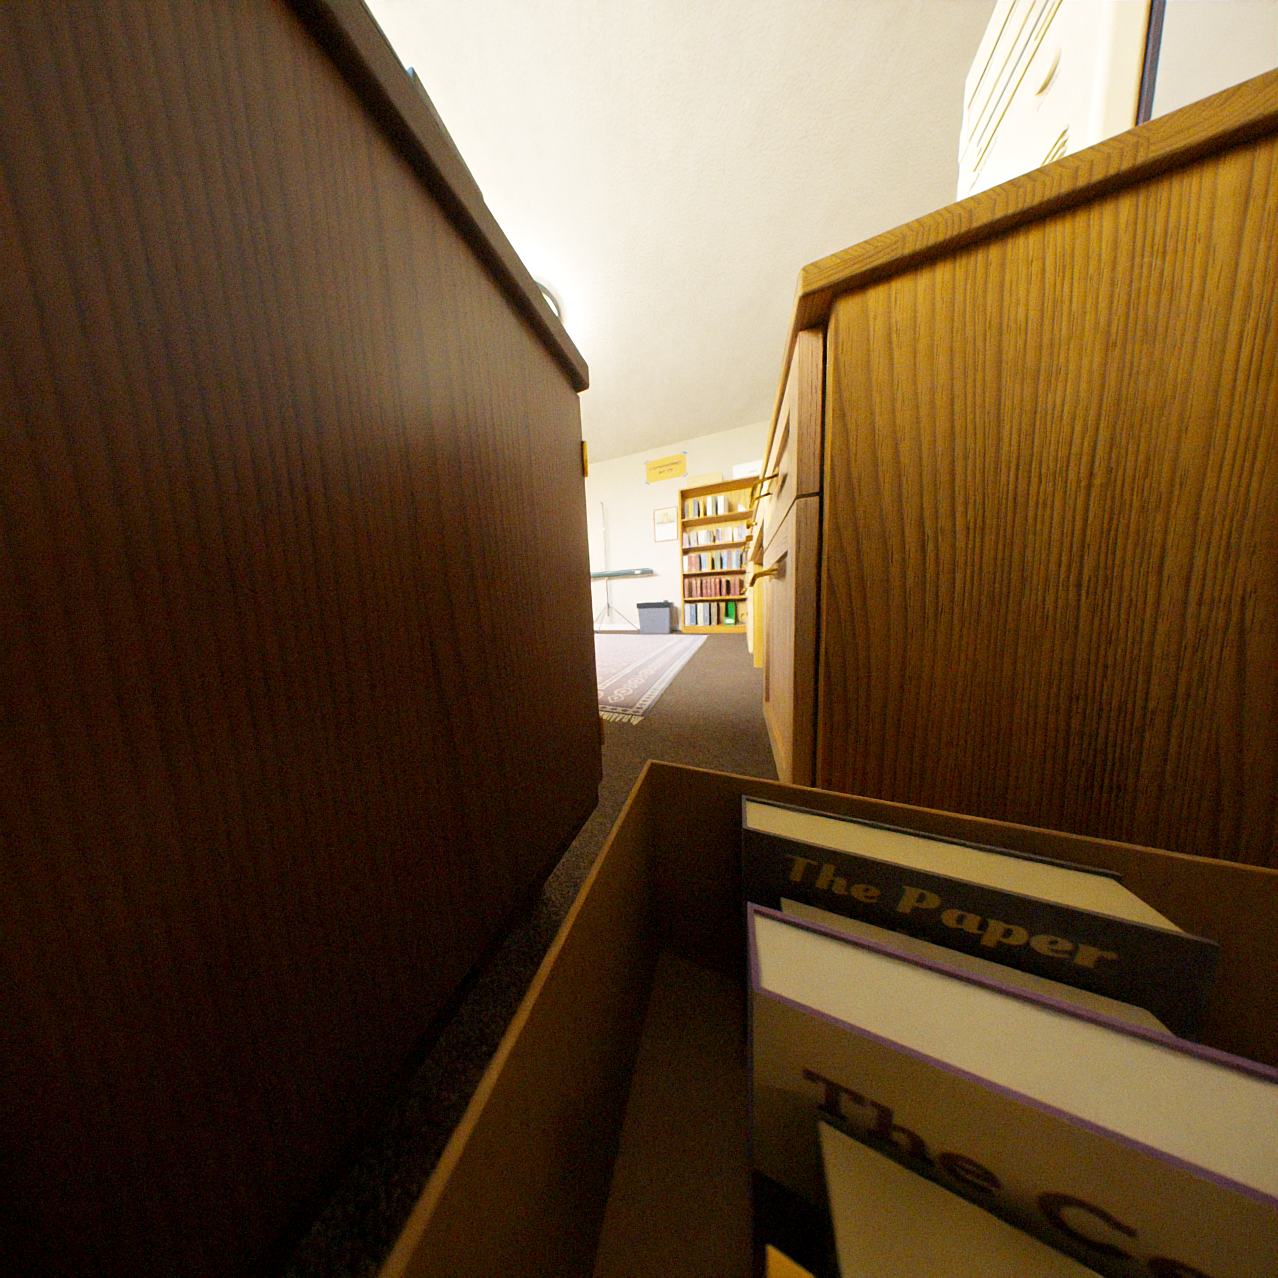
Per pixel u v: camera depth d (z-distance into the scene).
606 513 3.589
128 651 0.077
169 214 0.083
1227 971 0.144
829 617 0.265
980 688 0.231
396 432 0.137
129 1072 0.076
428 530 0.152
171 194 0.083
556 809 0.257
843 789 0.277
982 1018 0.097
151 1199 0.079
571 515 0.283
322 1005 0.112
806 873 0.168
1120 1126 0.077
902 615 0.244
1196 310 0.174
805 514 0.280
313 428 0.110
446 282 0.162
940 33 0.902
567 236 1.366
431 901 0.152
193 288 0.086
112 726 0.075
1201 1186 0.069
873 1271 0.074
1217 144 0.163
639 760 0.602
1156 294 0.179
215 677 0.089
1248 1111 0.079
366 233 0.127
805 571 0.285
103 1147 0.073
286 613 0.104
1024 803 0.229
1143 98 0.197
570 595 0.281
